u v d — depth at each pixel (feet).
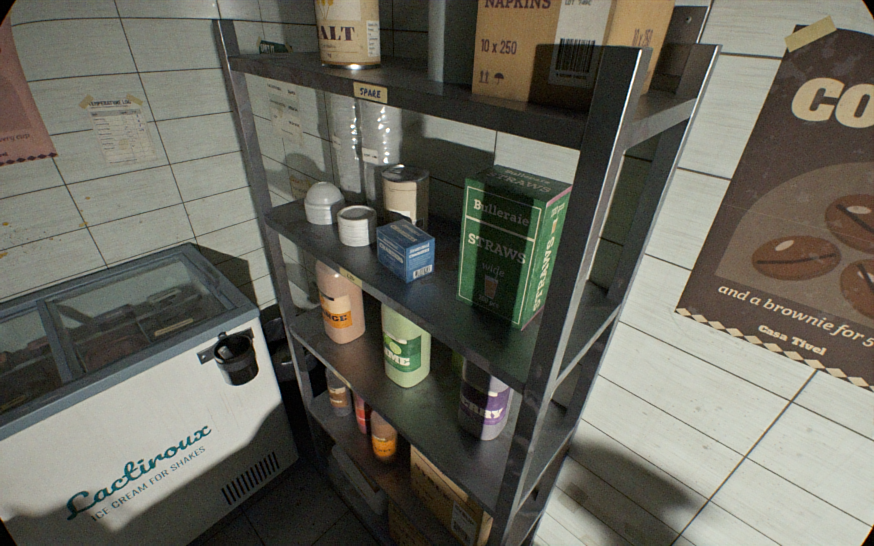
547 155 2.318
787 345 1.847
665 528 2.812
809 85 1.463
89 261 4.342
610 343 2.525
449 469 2.586
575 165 2.224
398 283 2.334
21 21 3.224
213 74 4.525
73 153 3.887
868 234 1.507
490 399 2.511
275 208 3.162
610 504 3.107
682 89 1.655
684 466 2.501
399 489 3.677
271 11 3.647
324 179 4.169
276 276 3.375
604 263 2.337
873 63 1.314
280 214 3.071
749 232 1.778
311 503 5.137
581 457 3.125
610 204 2.173
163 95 4.251
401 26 2.680
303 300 5.979
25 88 3.444
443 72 1.696
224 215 5.272
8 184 3.613
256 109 4.616
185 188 4.782
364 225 2.626
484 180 1.808
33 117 3.564
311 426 4.576
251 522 4.915
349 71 1.941
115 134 4.074
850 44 1.341
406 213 2.685
